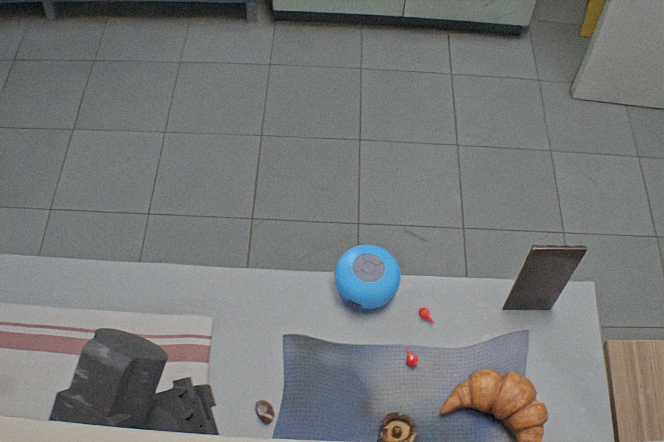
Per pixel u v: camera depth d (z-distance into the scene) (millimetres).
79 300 979
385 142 2287
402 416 890
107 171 2185
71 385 493
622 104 2427
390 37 2535
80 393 492
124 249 2046
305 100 2363
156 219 2103
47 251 2029
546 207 2185
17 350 928
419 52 2503
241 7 2587
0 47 2452
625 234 2148
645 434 1071
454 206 2172
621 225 2164
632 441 1065
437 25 2553
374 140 2291
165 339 948
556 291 958
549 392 939
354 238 2100
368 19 2541
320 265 2049
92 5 2575
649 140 2349
